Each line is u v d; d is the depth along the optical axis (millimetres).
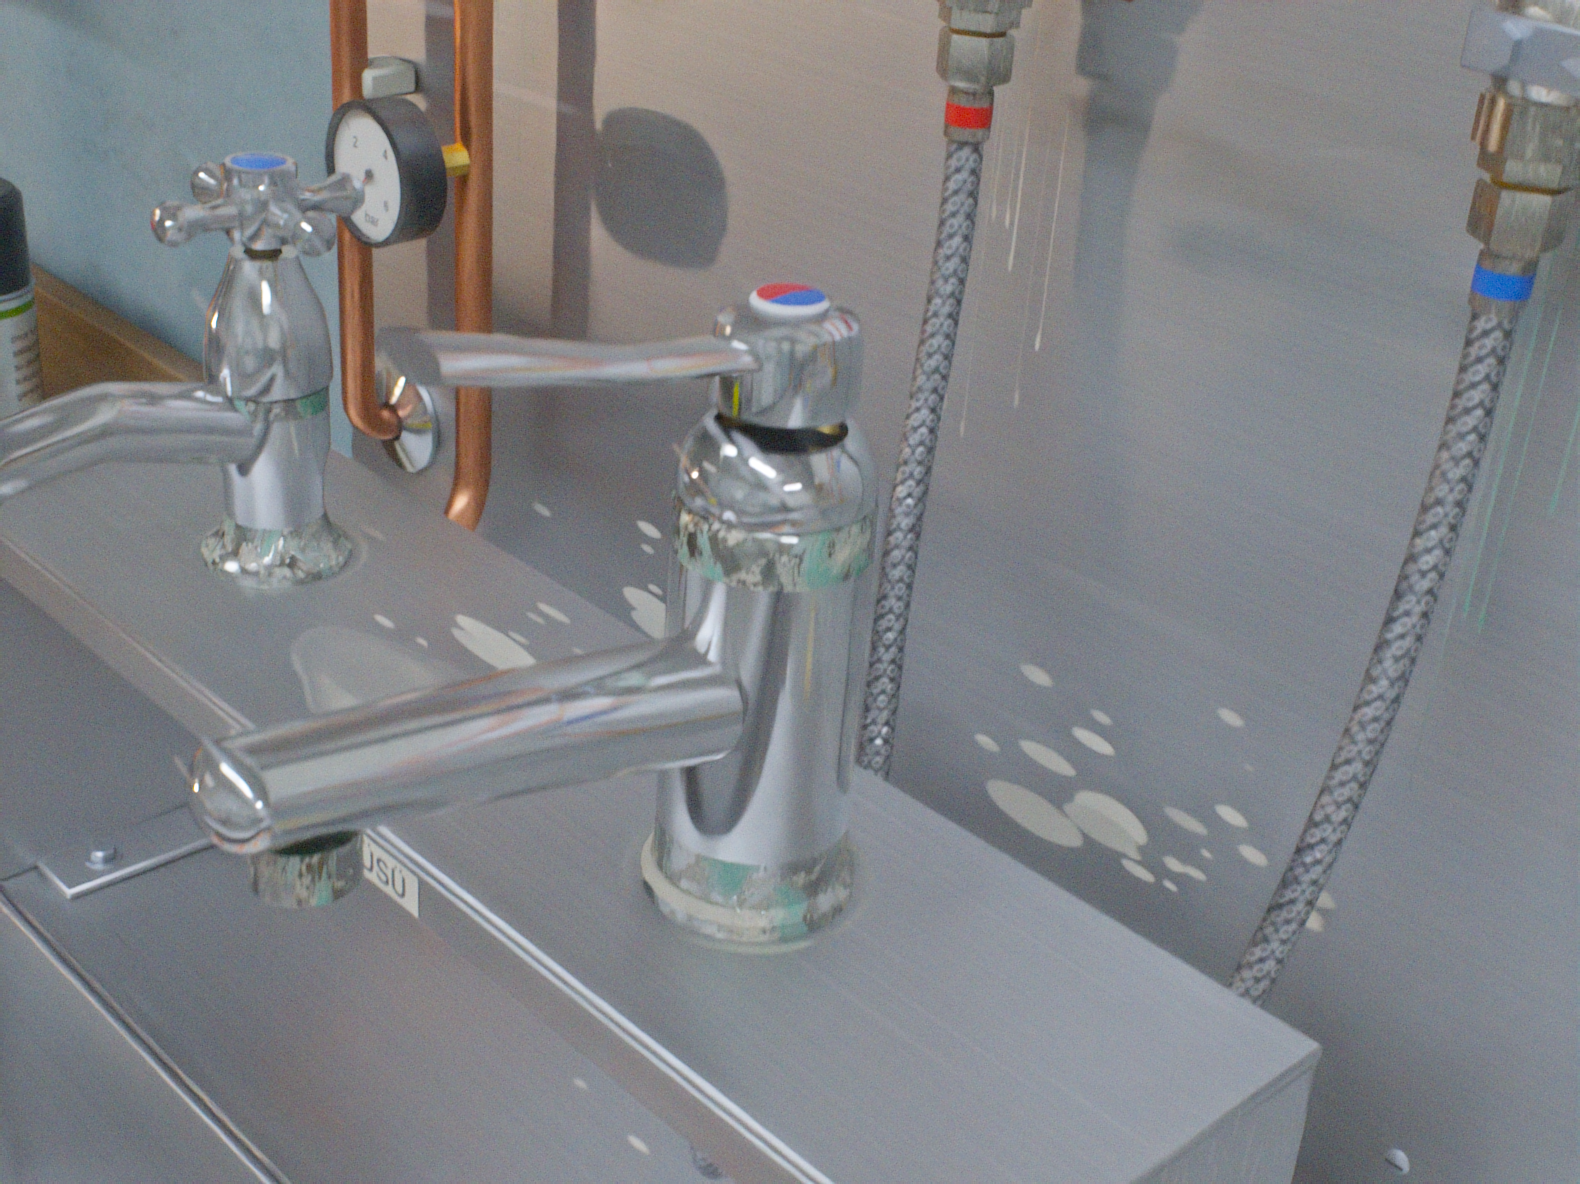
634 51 734
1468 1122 595
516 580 650
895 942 497
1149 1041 471
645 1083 464
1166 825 649
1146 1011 480
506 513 875
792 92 682
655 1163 652
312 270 955
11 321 1007
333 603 629
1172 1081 459
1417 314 536
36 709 741
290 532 637
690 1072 451
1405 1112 610
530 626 624
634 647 463
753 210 711
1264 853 623
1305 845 551
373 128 741
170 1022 696
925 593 700
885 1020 471
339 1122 659
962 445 669
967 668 695
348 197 616
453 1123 662
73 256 1137
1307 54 539
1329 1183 640
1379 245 539
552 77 772
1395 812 584
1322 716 593
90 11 1045
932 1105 447
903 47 641
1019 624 672
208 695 578
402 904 526
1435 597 520
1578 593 524
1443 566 516
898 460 637
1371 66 527
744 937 493
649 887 505
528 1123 665
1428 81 516
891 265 670
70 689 747
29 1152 788
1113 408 619
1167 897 657
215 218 590
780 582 453
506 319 836
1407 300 537
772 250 709
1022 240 627
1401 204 531
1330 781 543
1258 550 594
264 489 628
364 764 400
